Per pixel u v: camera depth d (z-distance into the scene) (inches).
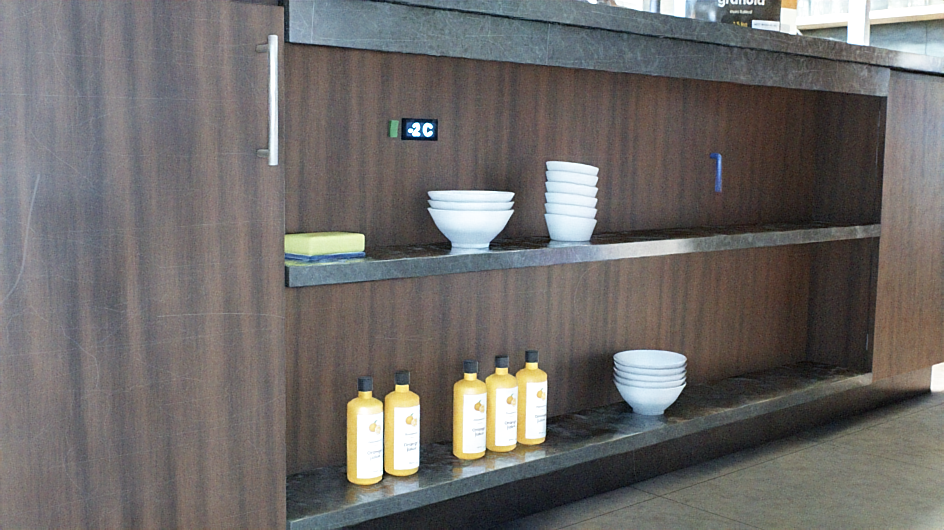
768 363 103.74
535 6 67.25
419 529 68.96
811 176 105.85
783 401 92.32
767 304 102.67
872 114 101.19
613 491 81.47
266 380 57.81
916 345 108.63
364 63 68.95
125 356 52.33
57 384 50.19
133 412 52.87
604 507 77.78
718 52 81.61
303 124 66.33
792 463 89.41
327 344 69.04
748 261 99.87
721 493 81.30
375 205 70.58
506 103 77.56
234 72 54.85
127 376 52.49
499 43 66.56
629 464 82.71
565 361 84.29
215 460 56.17
